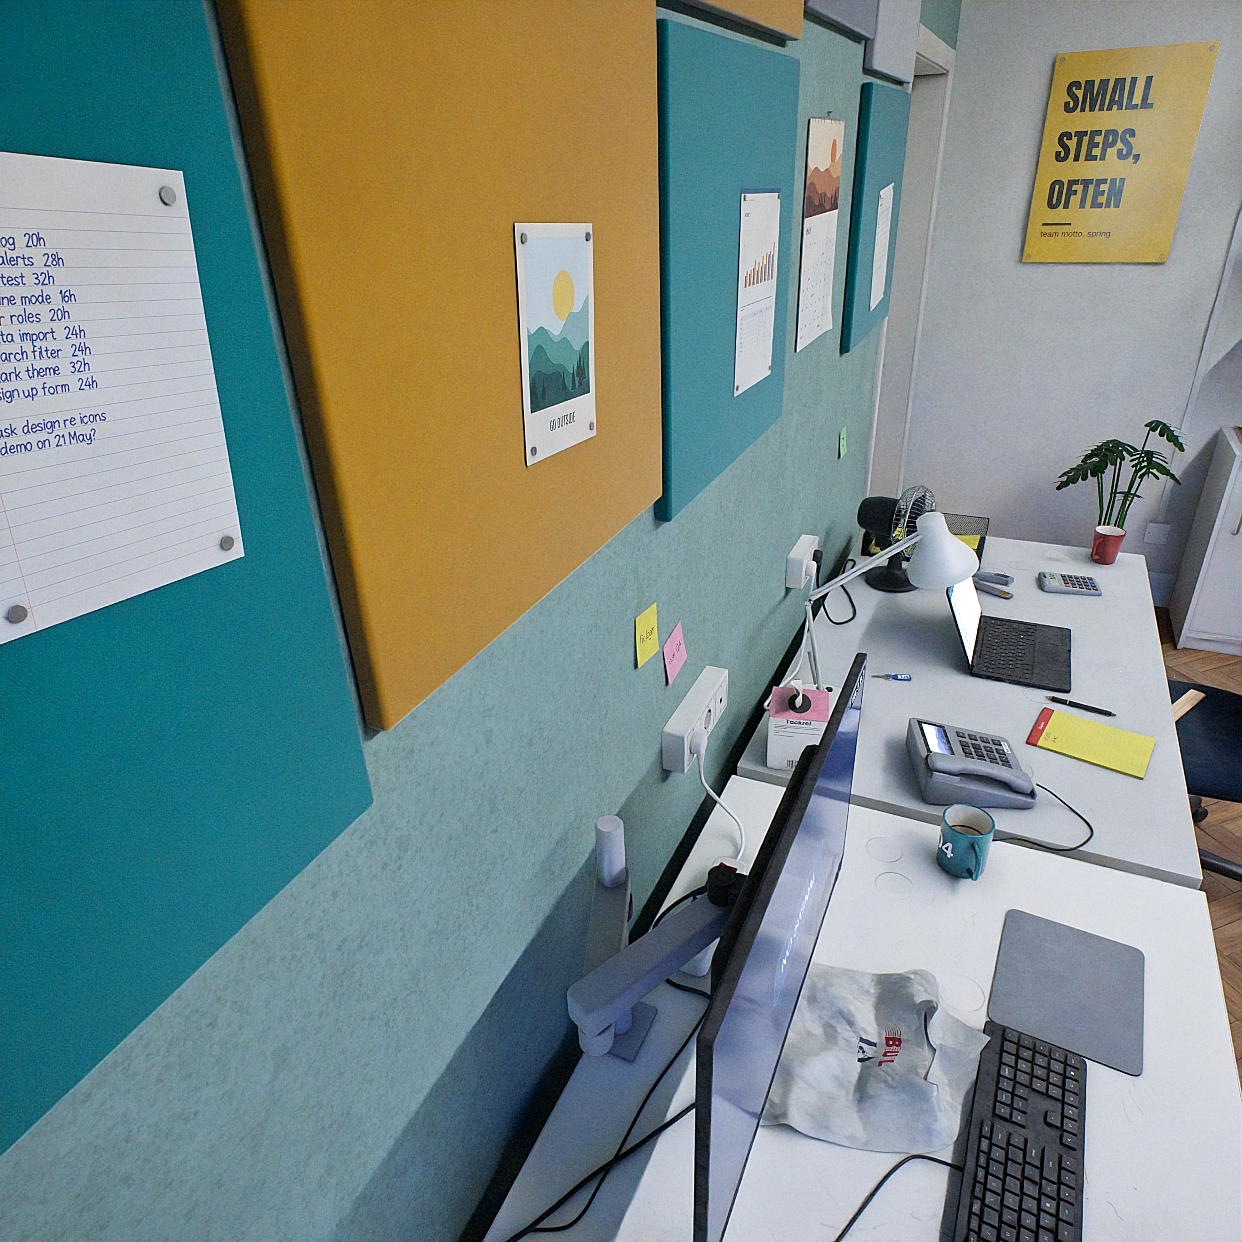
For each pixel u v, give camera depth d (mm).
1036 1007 1213
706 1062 642
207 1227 635
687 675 1480
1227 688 3185
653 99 934
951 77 3124
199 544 494
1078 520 3760
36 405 400
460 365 696
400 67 580
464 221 670
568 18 756
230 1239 660
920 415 3847
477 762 880
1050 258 3368
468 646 778
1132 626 2162
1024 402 3646
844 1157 1046
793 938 936
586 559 974
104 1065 529
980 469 3840
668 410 1132
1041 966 1274
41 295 394
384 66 566
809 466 2097
